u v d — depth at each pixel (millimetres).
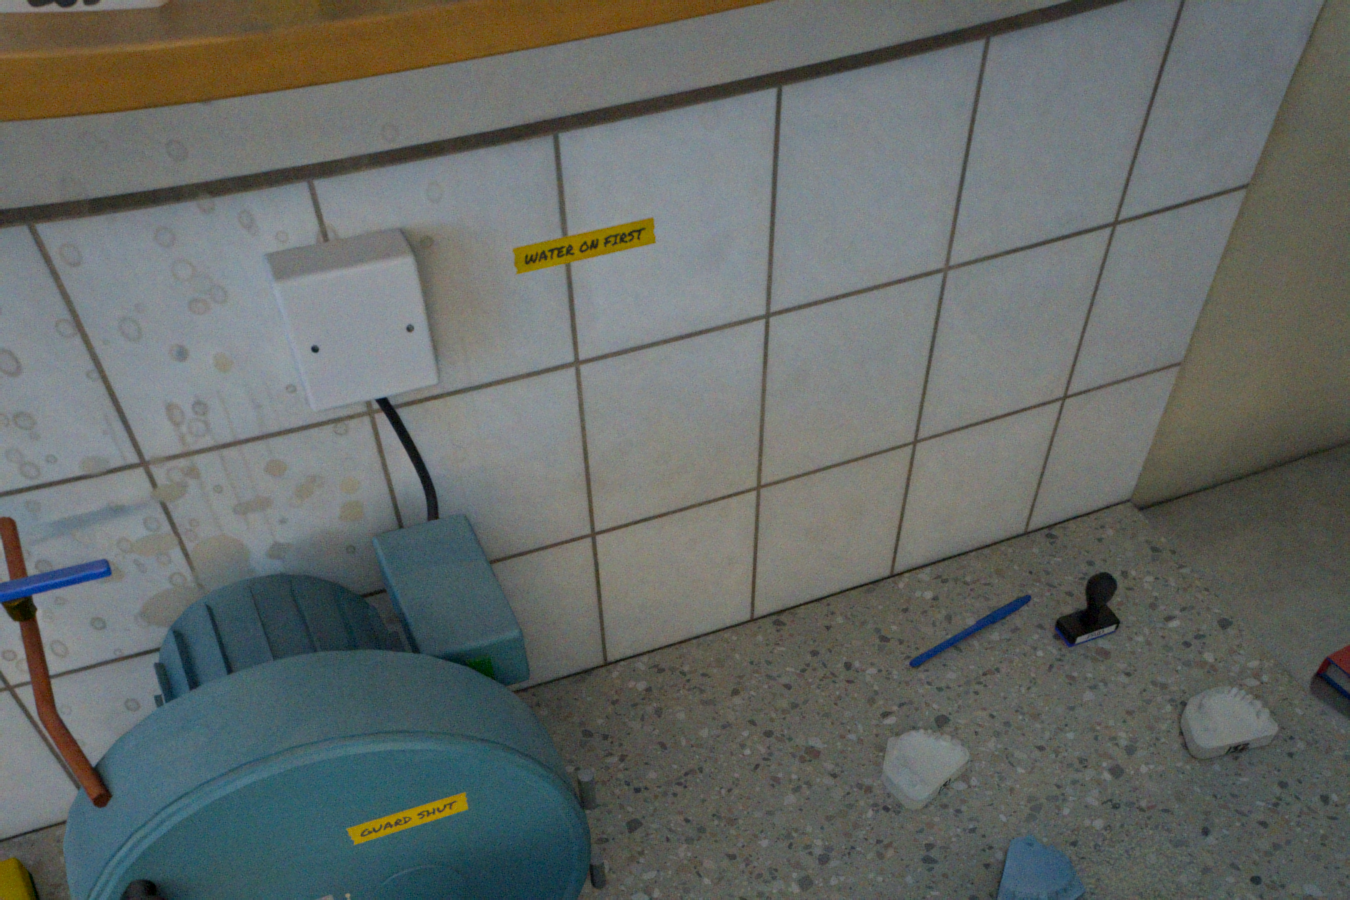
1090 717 1113
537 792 741
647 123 784
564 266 832
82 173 703
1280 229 1093
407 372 808
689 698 1121
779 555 1123
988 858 1027
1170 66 909
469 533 815
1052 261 996
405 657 703
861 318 961
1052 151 920
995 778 1074
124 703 964
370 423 863
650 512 1023
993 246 961
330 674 674
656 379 928
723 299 899
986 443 1122
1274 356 1216
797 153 839
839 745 1093
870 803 1058
